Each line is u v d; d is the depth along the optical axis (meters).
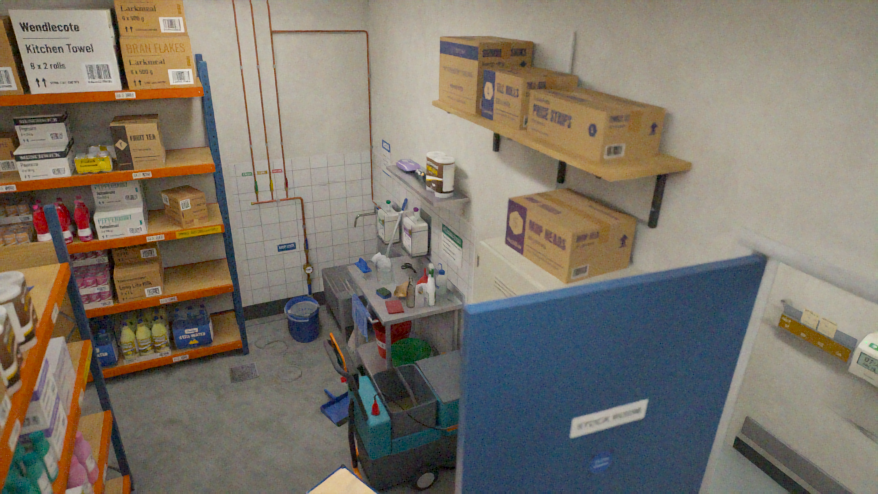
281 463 3.427
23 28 3.084
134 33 3.501
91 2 3.575
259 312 4.922
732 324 1.624
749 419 3.454
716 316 1.583
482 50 2.293
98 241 3.660
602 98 1.894
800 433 3.179
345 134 4.640
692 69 1.703
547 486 1.622
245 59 4.093
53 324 2.198
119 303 3.887
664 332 1.531
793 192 1.475
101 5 3.604
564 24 2.220
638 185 1.986
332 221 4.892
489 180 2.983
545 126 1.969
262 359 4.391
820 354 3.001
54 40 3.161
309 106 4.424
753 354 3.381
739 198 1.625
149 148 3.595
